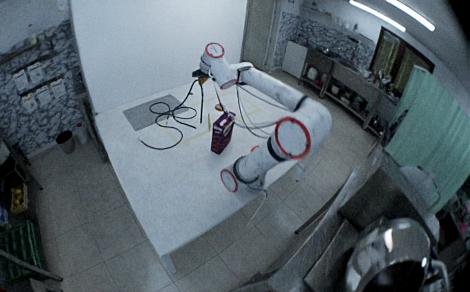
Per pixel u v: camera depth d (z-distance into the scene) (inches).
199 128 51.66
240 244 57.21
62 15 48.58
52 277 37.09
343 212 25.89
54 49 55.77
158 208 35.18
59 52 58.15
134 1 39.34
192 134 49.90
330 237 24.08
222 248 56.32
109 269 48.64
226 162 43.69
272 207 66.83
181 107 57.65
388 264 8.66
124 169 41.26
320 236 24.47
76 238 54.23
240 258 53.77
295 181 75.15
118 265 50.08
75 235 54.95
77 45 38.15
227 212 35.04
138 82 58.05
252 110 58.90
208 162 43.55
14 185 59.26
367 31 83.94
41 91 61.49
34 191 56.59
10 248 37.97
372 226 18.99
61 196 65.30
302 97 21.86
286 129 18.18
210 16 55.20
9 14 31.24
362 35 86.12
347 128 105.61
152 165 42.41
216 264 52.50
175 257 53.83
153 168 41.83
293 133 17.56
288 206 66.91
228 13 57.63
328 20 109.46
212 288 46.91
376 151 25.31
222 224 62.39
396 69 74.85
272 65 150.68
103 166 77.79
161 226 32.65
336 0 91.07
